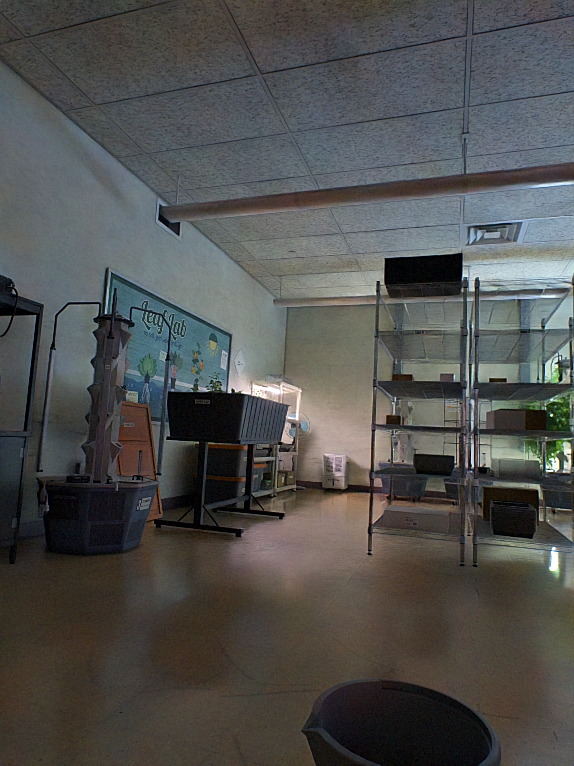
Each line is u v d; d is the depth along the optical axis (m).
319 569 2.914
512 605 2.421
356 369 8.018
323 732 0.757
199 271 5.569
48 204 3.489
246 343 6.862
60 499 2.953
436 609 2.302
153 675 1.534
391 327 7.932
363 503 6.281
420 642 1.903
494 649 1.873
